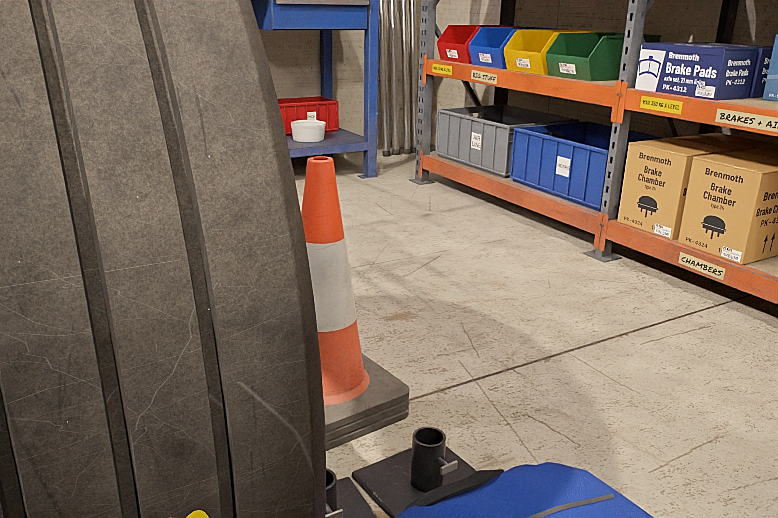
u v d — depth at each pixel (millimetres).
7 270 371
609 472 1295
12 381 373
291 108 3392
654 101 2093
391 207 2921
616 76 2413
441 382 1588
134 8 430
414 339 1787
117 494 412
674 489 1253
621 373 1644
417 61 3983
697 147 2175
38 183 381
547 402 1518
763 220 1937
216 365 436
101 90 406
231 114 440
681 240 2118
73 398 389
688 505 1214
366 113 3300
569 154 2513
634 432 1418
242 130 441
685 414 1485
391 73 3785
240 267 433
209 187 426
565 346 1768
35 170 382
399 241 2511
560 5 3020
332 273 1326
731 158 2026
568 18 2992
